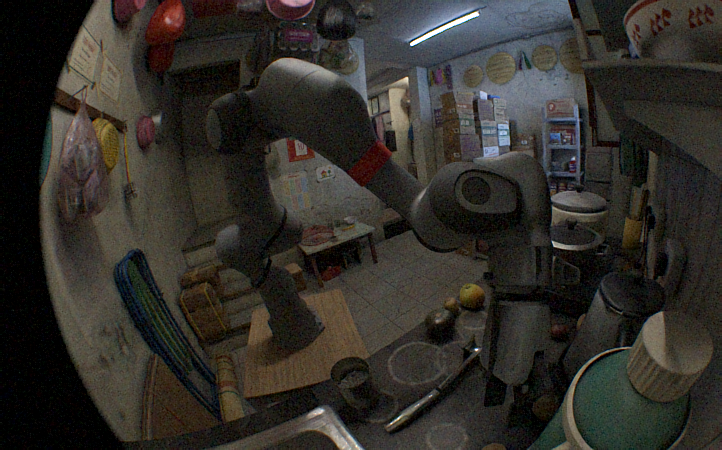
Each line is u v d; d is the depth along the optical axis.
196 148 1.840
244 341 1.197
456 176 0.248
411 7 1.923
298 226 0.544
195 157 1.847
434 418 0.291
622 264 0.634
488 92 3.424
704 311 0.126
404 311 1.718
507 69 3.017
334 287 2.088
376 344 1.375
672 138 0.107
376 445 0.236
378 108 5.562
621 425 0.067
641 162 0.914
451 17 2.207
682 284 0.228
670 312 0.094
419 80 4.073
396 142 5.519
